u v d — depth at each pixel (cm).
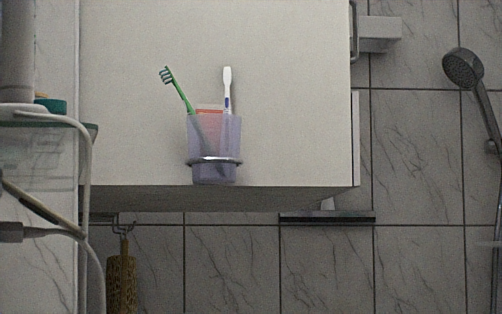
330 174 195.4
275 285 290.3
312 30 197.6
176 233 288.2
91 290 283.9
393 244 295.6
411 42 301.9
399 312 294.0
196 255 288.3
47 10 189.7
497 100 303.5
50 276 185.3
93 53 192.0
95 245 285.2
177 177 191.8
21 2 118.8
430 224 297.6
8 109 115.0
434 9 303.7
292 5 197.6
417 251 296.3
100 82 191.7
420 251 296.4
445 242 297.6
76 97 188.6
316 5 198.2
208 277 288.2
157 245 287.3
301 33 197.3
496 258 294.7
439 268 296.6
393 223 296.2
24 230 107.1
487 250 298.9
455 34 303.8
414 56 301.6
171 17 194.5
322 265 292.5
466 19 304.6
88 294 283.7
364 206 295.6
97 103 191.2
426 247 296.7
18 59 118.1
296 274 291.4
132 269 262.4
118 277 261.0
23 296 184.4
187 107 186.4
